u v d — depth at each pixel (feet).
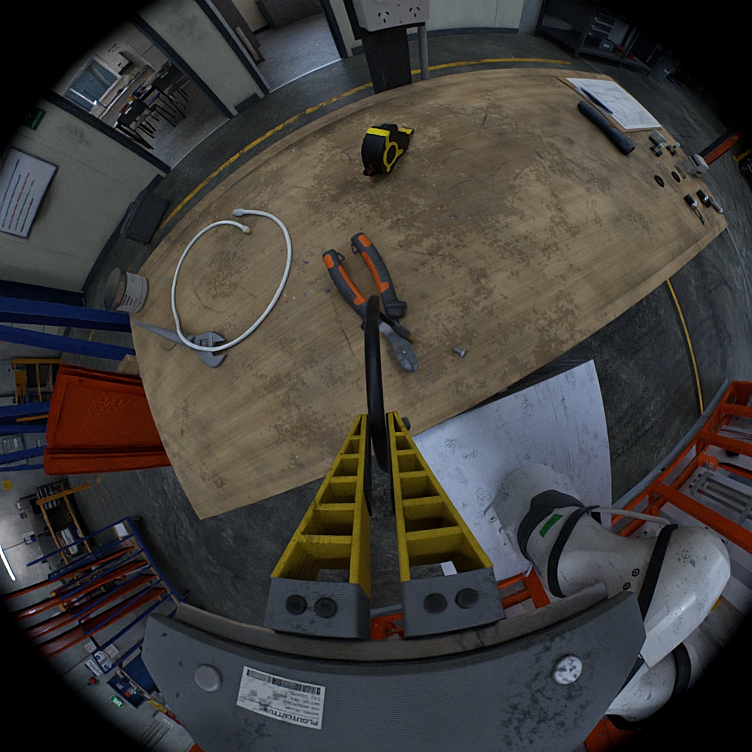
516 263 0.955
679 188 0.644
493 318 0.985
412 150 0.996
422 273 1.023
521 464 1.346
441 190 0.988
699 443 2.609
